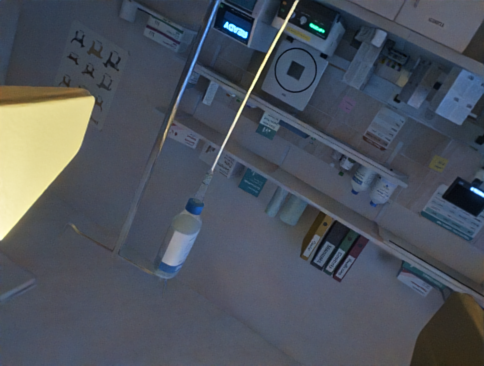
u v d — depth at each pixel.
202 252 2.747
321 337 2.572
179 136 2.374
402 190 2.187
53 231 2.731
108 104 2.744
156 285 2.715
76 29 2.698
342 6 1.530
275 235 2.524
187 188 2.674
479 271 2.148
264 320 2.694
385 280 2.341
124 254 2.850
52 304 2.208
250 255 2.620
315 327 2.571
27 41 2.867
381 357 2.458
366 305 2.416
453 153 2.058
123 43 2.598
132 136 2.735
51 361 1.921
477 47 1.883
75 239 2.759
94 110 2.796
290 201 2.288
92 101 0.069
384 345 2.433
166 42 2.315
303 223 2.440
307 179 2.369
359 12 1.514
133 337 2.255
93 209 3.004
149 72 2.579
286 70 2.090
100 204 2.969
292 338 2.649
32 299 2.179
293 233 2.478
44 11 2.758
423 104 2.022
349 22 1.813
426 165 2.115
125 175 2.829
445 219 2.139
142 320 2.392
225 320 2.714
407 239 2.244
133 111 2.687
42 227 2.718
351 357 2.529
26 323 2.038
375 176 2.092
